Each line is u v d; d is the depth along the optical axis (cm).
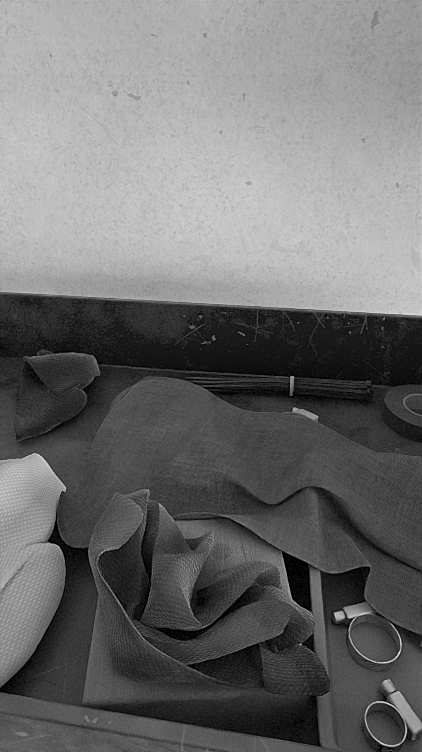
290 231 66.1
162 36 56.8
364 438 49.4
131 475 43.4
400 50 54.1
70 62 59.5
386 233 64.4
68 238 71.3
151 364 60.8
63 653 31.3
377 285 68.1
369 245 65.5
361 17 53.2
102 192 67.1
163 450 45.1
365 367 56.6
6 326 61.1
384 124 58.0
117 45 57.9
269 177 62.9
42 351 57.0
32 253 73.4
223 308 55.4
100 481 42.6
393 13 52.6
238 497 41.8
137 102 60.7
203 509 41.1
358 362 56.4
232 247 68.4
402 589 34.5
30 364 51.0
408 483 40.7
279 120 59.4
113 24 56.9
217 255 69.3
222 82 58.2
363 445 48.5
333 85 56.8
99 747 21.6
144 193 66.3
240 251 68.5
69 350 61.6
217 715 26.5
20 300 58.9
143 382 53.7
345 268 67.5
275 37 55.2
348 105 57.6
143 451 45.4
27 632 29.8
